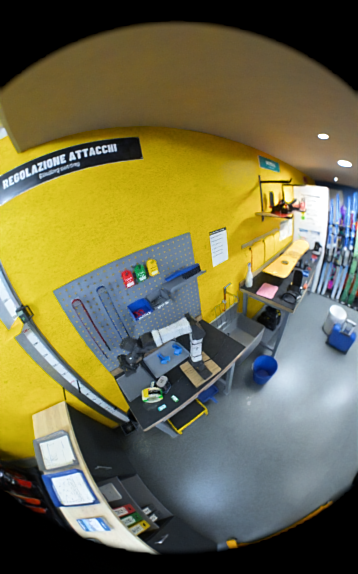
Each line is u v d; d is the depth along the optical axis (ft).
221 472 2.488
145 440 3.813
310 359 4.890
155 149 2.344
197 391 2.863
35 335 2.110
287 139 2.487
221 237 4.158
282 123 1.664
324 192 5.100
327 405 2.984
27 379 2.096
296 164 5.412
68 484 0.836
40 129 0.843
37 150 1.201
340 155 2.082
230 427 3.812
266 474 1.952
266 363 5.126
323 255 7.208
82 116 1.072
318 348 5.126
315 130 1.406
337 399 2.916
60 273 2.201
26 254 1.745
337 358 4.265
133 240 2.809
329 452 1.434
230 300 5.460
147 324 3.565
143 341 2.366
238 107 1.422
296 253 6.132
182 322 2.499
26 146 0.982
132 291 3.084
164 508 1.378
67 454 1.495
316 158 3.426
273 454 2.491
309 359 4.912
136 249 2.904
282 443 2.695
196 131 2.594
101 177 2.059
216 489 1.966
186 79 0.769
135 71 0.516
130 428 4.217
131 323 3.300
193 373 3.201
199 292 4.330
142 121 1.793
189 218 3.363
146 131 2.077
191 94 1.125
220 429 3.836
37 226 1.733
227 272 4.820
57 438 1.783
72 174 1.762
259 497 1.251
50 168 1.488
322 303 7.200
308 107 0.745
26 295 1.899
